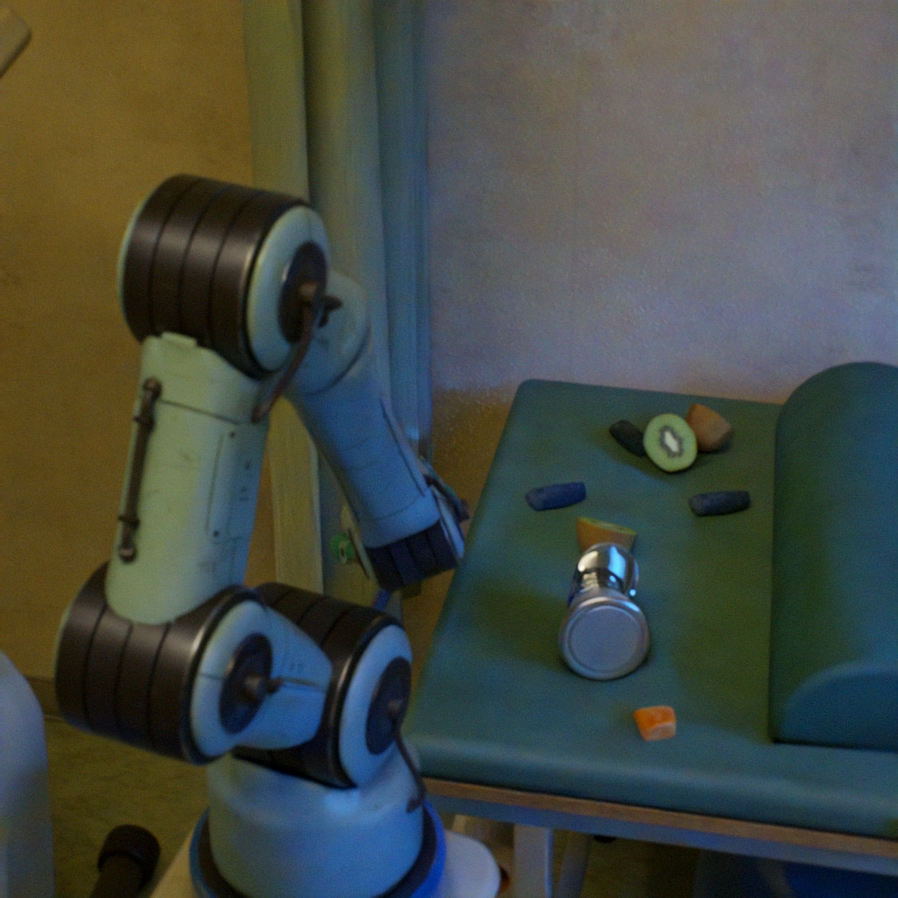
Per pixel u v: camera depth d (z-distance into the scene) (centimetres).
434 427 255.3
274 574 271.8
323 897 166.1
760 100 225.5
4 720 225.3
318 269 137.3
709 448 228.4
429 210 240.2
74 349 259.7
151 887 265.9
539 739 193.4
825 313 237.1
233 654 137.9
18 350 261.4
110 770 283.1
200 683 136.1
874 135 225.1
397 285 221.5
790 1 219.3
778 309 238.0
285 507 221.6
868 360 239.1
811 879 215.0
